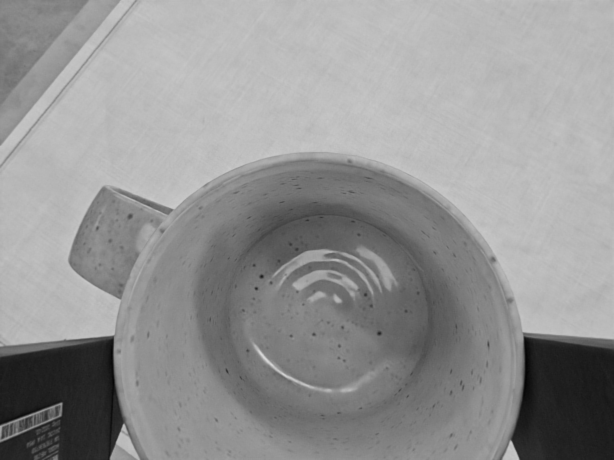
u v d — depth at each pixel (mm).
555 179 320
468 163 323
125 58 346
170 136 332
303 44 346
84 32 353
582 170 321
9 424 68
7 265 313
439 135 328
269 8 353
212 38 349
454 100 334
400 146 327
